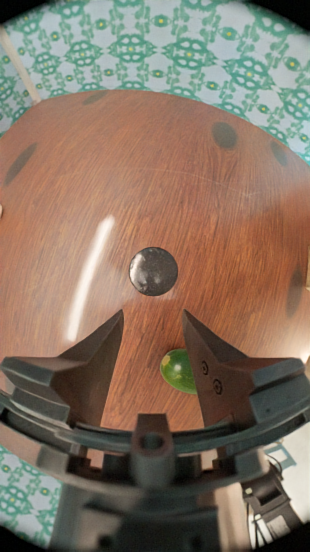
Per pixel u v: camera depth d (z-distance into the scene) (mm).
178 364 138
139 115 212
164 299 190
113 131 207
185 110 217
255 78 96
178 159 204
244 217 199
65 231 193
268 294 193
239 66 86
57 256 191
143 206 197
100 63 132
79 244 192
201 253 194
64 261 191
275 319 190
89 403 55
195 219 197
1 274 187
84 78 176
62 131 208
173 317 189
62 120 212
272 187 206
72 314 187
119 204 197
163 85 198
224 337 188
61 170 200
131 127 209
